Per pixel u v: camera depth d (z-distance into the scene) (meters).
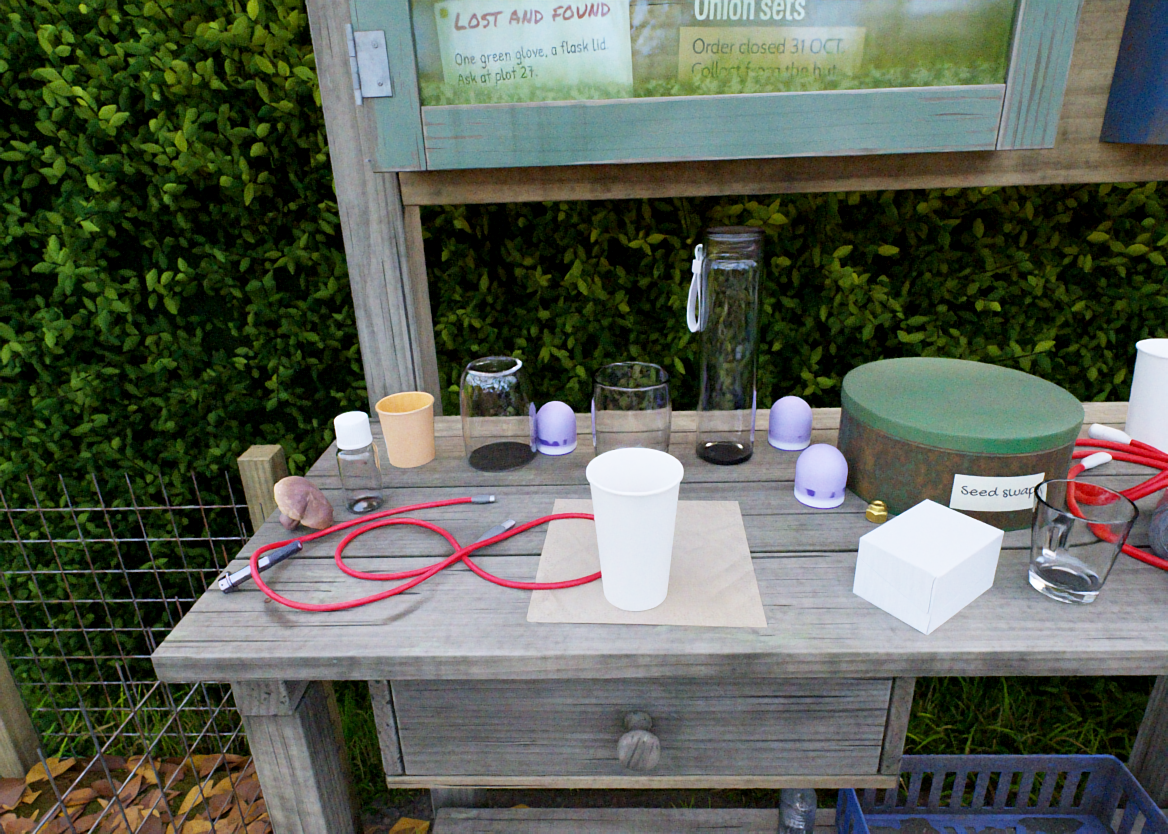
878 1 0.696
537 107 0.654
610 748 0.537
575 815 1.081
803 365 1.242
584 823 1.068
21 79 1.130
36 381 1.334
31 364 1.319
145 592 1.573
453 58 0.725
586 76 0.728
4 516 1.498
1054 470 0.583
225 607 0.536
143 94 1.095
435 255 1.286
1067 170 0.749
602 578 0.525
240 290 1.251
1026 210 1.045
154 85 1.059
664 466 0.519
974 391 0.648
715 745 0.533
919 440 0.586
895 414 0.606
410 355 0.848
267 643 0.496
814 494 0.633
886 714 0.518
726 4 0.700
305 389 1.371
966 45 0.708
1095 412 0.813
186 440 1.373
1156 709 1.083
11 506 1.436
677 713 0.523
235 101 1.120
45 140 1.166
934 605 0.473
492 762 0.546
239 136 1.026
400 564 0.580
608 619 0.505
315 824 0.582
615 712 0.524
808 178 0.760
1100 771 1.012
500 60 0.724
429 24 0.715
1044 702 1.484
